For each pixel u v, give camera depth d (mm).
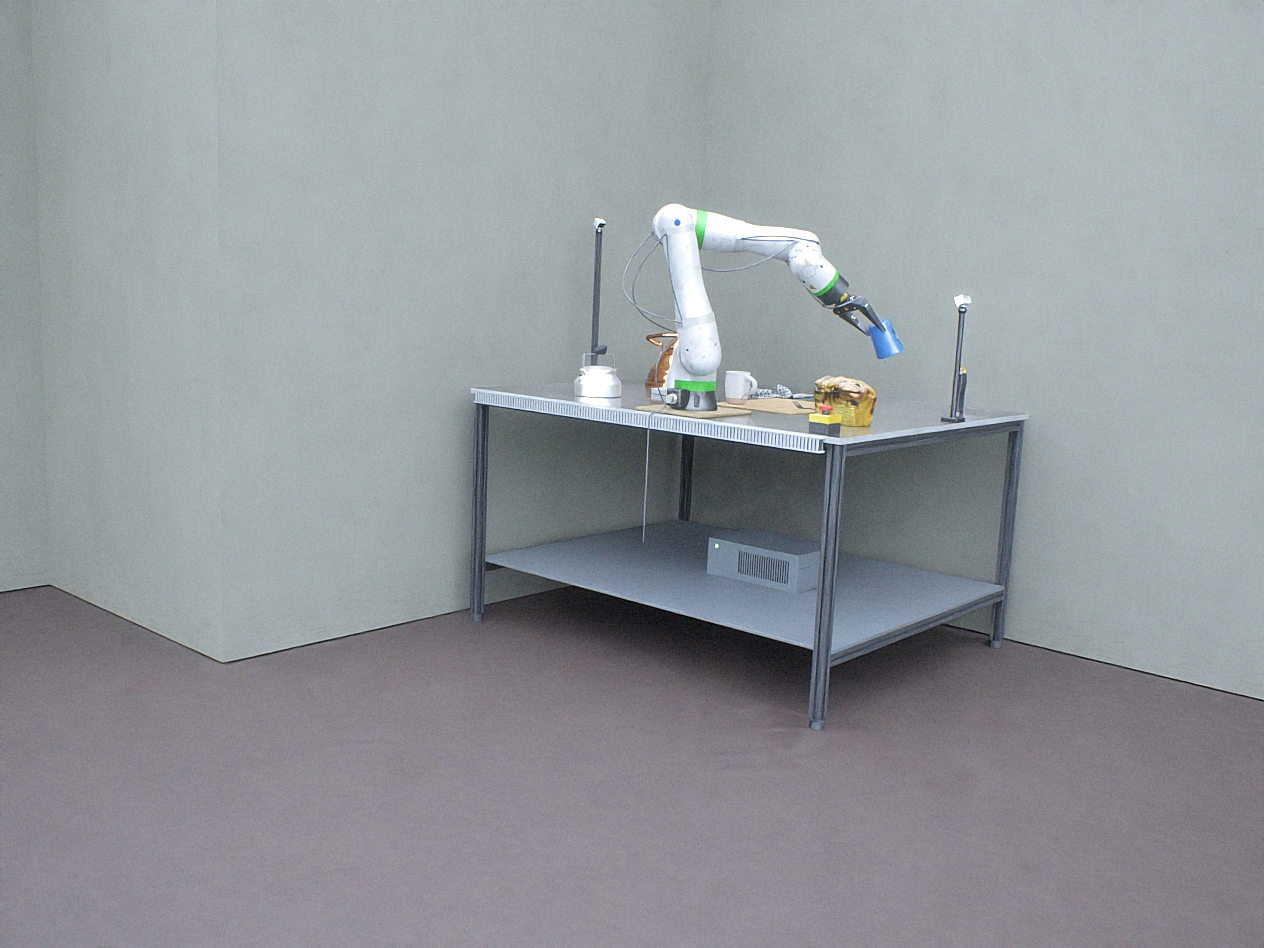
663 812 3033
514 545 4894
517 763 3295
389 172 4196
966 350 4673
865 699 3934
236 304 3838
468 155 4442
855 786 3244
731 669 4177
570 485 5088
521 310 4743
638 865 2754
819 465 5164
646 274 5256
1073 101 4317
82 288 4406
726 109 5315
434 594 4616
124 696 3664
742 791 3180
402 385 4366
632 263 5180
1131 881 2783
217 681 3830
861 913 2586
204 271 3836
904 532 4924
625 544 4941
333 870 2669
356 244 4138
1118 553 4357
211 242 3792
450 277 4459
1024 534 4586
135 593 4349
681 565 4621
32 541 4756
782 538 4529
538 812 3002
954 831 3000
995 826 3038
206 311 3850
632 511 5408
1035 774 3380
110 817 2872
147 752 3258
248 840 2789
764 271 5261
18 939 2347
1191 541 4187
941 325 4733
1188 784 3358
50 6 4371
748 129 5248
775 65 5128
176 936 2381
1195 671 4218
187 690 3738
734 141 5303
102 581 4516
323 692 3774
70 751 3242
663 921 2518
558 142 4764
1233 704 4048
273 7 3789
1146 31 4133
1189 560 4197
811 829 2975
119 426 4313
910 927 2539
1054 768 3429
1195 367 4127
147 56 3948
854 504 5067
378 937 2410
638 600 4106
